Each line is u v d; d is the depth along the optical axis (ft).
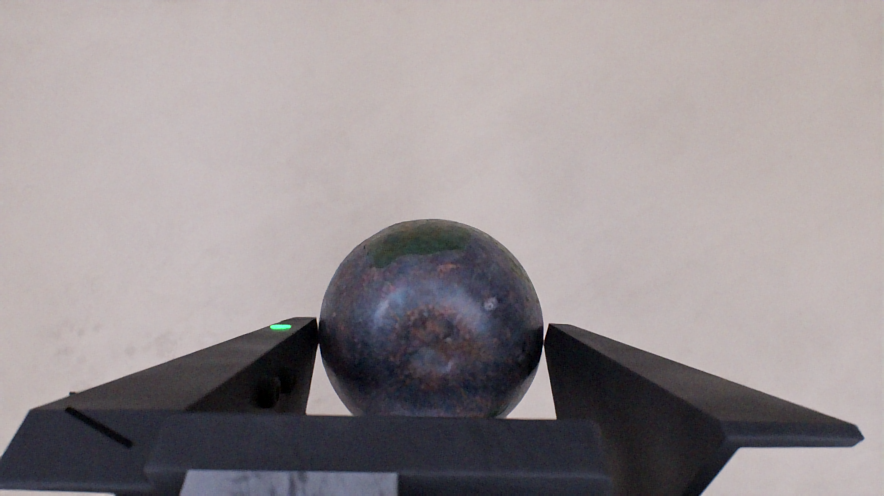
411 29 1.148
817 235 1.172
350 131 1.153
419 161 1.157
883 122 1.167
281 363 0.404
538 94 1.156
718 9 1.155
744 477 1.186
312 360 0.530
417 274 0.480
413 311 0.474
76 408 0.233
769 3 1.156
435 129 1.155
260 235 1.157
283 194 1.155
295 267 1.160
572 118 1.158
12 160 1.146
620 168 1.163
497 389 0.486
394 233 0.525
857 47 1.161
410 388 0.475
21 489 0.210
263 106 1.149
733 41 1.157
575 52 1.154
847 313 1.178
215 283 1.159
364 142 1.154
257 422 0.215
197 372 0.301
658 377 0.325
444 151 1.157
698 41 1.156
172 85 1.145
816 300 1.177
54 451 0.218
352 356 0.483
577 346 0.456
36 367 1.160
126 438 0.223
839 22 1.159
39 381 1.161
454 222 0.551
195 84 1.146
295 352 0.452
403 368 0.474
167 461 0.202
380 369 0.475
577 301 1.170
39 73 1.141
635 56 1.156
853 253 1.175
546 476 0.206
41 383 1.161
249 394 0.327
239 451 0.206
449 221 0.551
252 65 1.146
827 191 1.170
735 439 0.239
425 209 1.160
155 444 0.206
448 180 1.159
